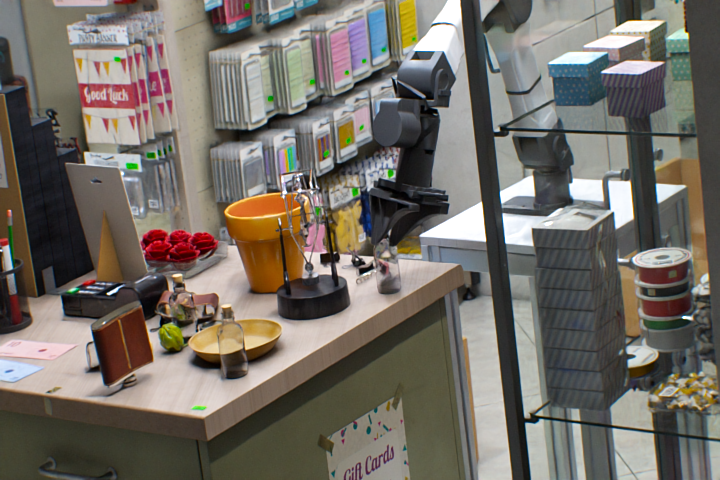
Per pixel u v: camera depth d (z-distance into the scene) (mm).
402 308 3454
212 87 5651
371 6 6059
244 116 5624
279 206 3642
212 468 3136
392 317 3433
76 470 3308
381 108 3365
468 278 6390
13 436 3374
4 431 3383
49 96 8244
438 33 3453
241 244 3554
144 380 3253
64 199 3779
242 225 3525
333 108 5895
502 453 5262
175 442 3161
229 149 5632
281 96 5738
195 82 5617
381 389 3470
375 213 3461
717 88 2552
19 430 3361
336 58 5853
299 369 3243
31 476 3374
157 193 5480
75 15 8336
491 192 2887
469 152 6313
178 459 3167
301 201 3384
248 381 3183
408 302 3467
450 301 3773
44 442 3334
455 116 6307
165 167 5498
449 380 3629
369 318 3383
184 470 3166
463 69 6245
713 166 2584
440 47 3424
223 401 3118
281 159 5695
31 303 3712
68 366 3365
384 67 6295
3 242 3558
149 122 5399
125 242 3718
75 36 5399
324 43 5833
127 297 3522
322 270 3655
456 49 3455
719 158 2576
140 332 3232
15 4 8106
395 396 3502
